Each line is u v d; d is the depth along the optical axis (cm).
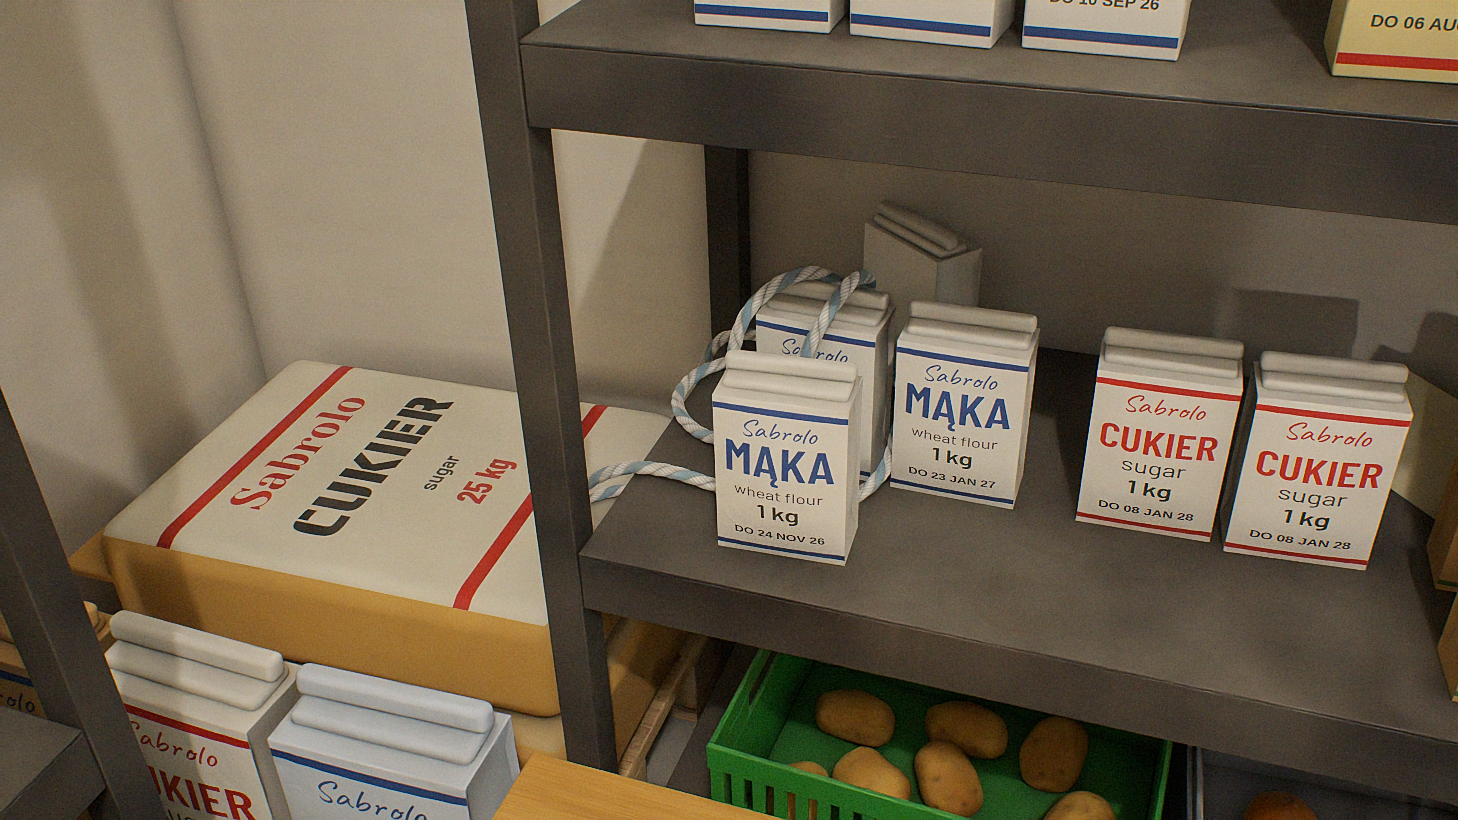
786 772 117.9
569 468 101.0
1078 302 127.6
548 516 103.8
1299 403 94.5
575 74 82.4
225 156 155.3
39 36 130.2
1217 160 71.6
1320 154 69.6
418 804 108.1
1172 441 99.4
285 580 126.6
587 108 83.4
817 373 97.4
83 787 90.1
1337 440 94.8
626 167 137.1
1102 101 72.0
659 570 103.1
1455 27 69.1
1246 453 97.8
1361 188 69.7
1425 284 115.3
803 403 96.3
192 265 156.2
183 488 137.6
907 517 107.9
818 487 98.8
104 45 138.2
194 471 140.2
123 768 93.3
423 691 110.2
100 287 143.0
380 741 109.5
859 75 76.1
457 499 134.5
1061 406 121.3
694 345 146.2
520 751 125.6
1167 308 124.7
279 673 114.9
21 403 135.4
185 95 150.6
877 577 101.6
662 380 150.3
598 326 149.4
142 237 147.8
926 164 77.5
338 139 148.2
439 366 161.2
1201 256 120.9
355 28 139.6
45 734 88.9
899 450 109.0
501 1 81.3
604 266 144.7
